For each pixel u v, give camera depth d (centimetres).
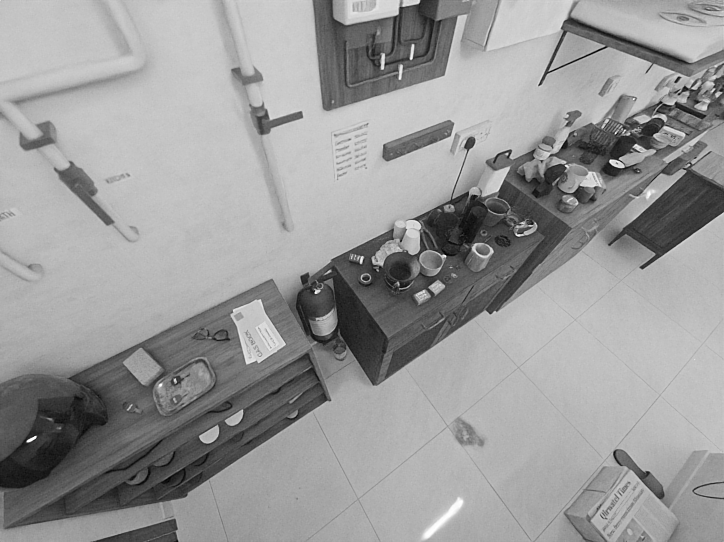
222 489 143.6
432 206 139.7
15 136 46.0
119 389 85.2
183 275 85.8
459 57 84.9
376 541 133.5
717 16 87.2
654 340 191.0
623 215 257.4
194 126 59.8
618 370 179.5
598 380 176.0
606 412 165.8
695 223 185.2
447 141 110.3
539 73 111.7
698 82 208.4
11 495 70.3
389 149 92.0
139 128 54.7
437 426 161.1
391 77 74.8
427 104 91.3
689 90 208.8
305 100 68.9
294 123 71.5
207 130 61.7
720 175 172.0
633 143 148.9
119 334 88.0
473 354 184.4
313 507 140.3
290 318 99.0
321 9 55.5
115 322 83.9
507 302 186.4
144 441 77.8
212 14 49.0
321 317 120.0
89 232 62.8
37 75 40.0
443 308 119.7
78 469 73.8
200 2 47.1
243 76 54.2
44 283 64.9
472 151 124.8
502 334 192.3
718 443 156.9
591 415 164.9
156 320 92.5
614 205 147.8
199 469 125.2
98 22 42.5
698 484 135.4
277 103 65.8
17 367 76.0
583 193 130.5
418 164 110.5
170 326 98.1
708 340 191.3
